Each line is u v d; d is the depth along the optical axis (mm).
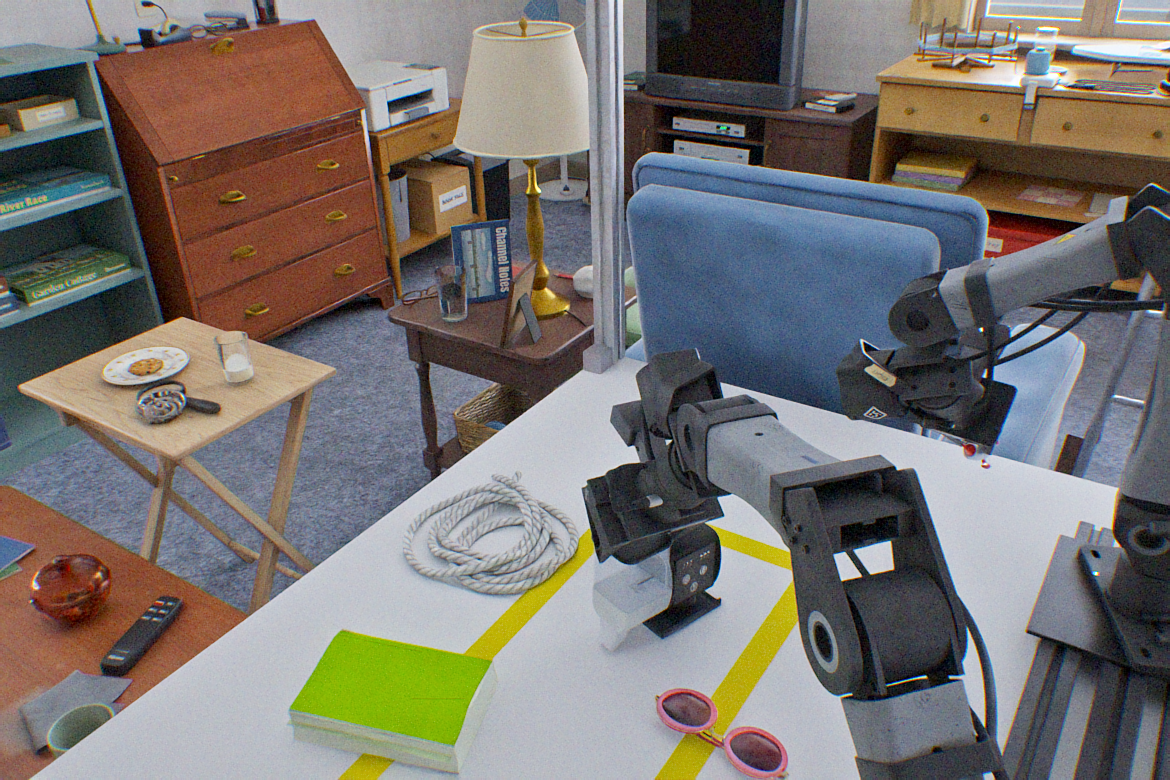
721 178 1594
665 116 4289
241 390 1820
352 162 3424
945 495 1304
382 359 3375
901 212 1444
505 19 4589
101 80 2771
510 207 4802
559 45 1952
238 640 1098
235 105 3028
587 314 2272
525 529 1241
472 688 968
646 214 1582
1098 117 3240
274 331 3314
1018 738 900
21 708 1430
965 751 552
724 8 3846
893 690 613
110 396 1813
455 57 4365
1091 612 1034
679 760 936
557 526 1266
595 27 1405
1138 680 958
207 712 1006
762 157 4206
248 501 2645
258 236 3162
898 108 3584
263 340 3276
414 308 2330
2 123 2607
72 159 2924
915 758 551
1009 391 1065
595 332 1651
